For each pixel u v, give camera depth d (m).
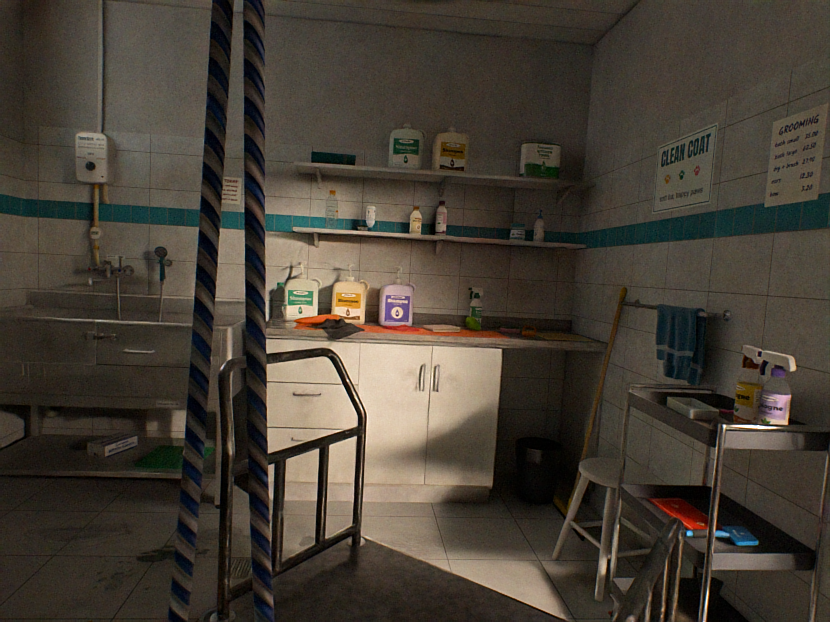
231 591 1.430
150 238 3.126
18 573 2.070
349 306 3.072
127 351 2.523
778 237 1.716
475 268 3.293
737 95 1.939
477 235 3.276
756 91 1.845
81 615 1.850
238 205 3.150
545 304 3.347
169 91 3.076
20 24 2.959
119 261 3.011
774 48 1.785
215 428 3.249
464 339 2.754
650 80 2.569
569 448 3.246
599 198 3.046
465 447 2.825
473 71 3.202
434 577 1.669
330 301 3.239
